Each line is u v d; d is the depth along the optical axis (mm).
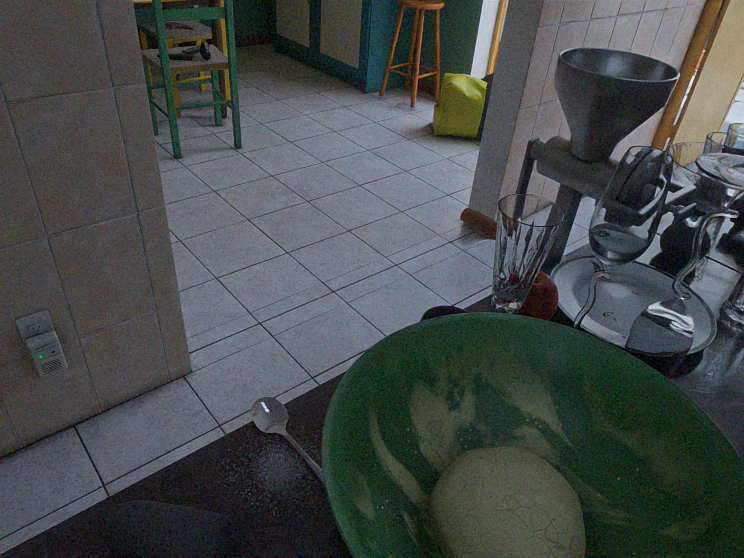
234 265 2210
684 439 444
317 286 2139
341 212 2608
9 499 1364
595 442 501
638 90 576
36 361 1334
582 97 601
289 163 2990
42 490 1389
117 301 1447
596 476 487
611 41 2349
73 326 1403
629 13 2332
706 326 677
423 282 2209
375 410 480
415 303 2098
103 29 1120
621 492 471
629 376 483
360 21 3762
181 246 2290
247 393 1687
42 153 1161
